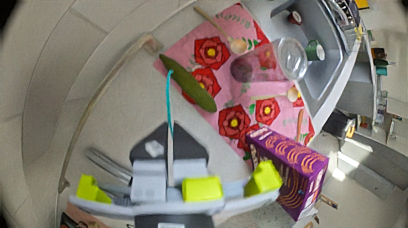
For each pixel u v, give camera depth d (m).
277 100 0.340
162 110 0.288
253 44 0.286
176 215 0.054
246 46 0.270
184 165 0.086
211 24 0.255
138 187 0.069
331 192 2.081
